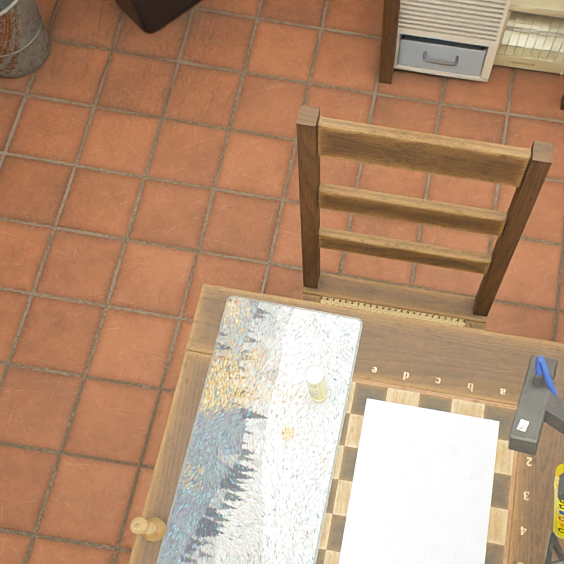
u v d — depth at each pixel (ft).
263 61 7.438
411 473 3.725
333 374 3.879
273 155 7.100
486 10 6.456
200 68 7.397
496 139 7.195
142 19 7.297
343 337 3.945
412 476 3.720
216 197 6.946
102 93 7.283
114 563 5.895
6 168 7.001
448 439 3.783
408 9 6.617
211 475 3.702
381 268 6.742
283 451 3.746
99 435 6.214
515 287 6.702
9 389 6.329
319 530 3.625
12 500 6.039
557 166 7.108
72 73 7.347
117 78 7.341
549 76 7.432
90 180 6.978
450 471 3.732
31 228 6.810
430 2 6.476
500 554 3.610
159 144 7.115
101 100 7.257
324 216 6.901
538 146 3.644
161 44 7.478
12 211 6.861
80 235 6.796
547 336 6.557
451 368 3.905
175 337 6.499
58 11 7.574
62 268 6.690
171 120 7.202
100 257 6.730
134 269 6.698
